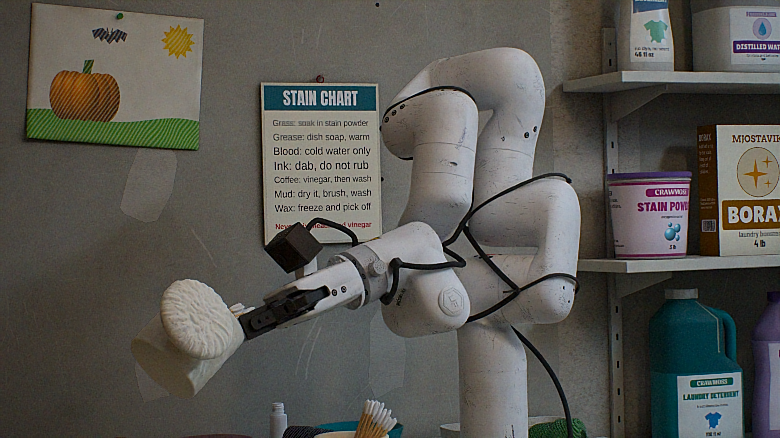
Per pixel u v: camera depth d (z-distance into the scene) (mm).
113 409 2467
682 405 2678
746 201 2746
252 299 2556
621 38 2684
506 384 2102
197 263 2521
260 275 2561
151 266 2492
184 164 2514
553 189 2100
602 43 2801
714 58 2726
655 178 2637
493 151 2157
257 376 2558
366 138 2624
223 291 2537
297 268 1961
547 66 2767
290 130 2573
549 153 2767
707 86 2710
